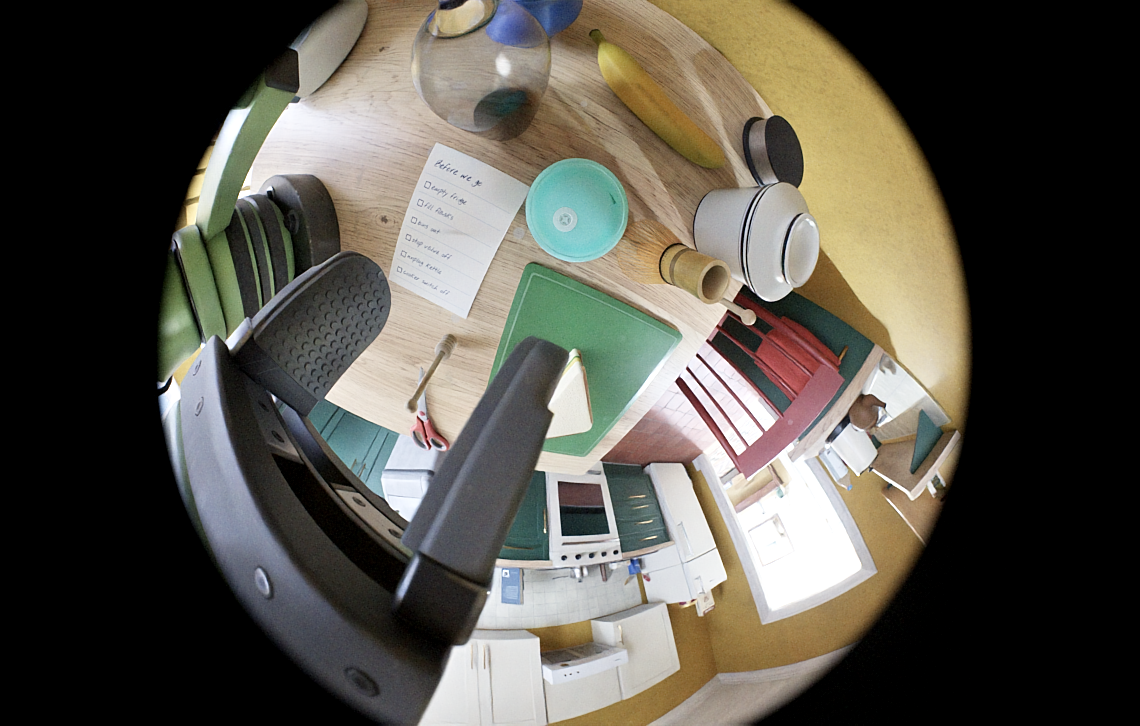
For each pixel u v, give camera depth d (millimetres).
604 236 170
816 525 1198
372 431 1070
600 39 65
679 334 252
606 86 105
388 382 260
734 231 129
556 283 205
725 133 121
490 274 199
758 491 2258
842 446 335
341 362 55
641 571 1431
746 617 659
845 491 580
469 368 259
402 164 123
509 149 136
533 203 150
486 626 727
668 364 286
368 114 79
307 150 68
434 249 175
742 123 109
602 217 161
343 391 262
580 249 175
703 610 860
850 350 296
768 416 2067
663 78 94
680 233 188
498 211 165
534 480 1438
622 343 251
